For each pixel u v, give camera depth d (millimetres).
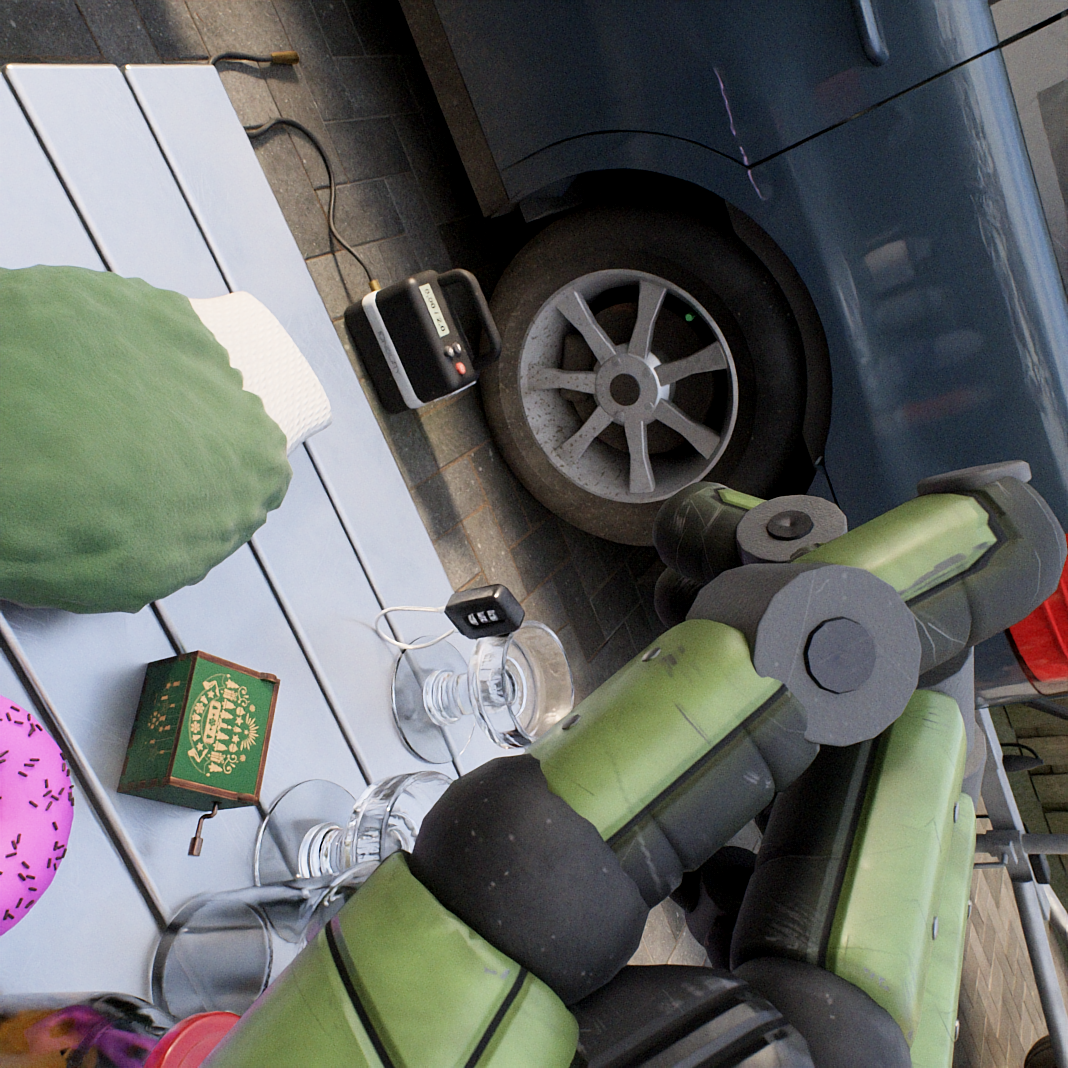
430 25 1808
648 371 1864
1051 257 1538
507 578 2034
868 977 92
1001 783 2769
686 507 150
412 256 1998
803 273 1640
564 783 92
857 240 1597
